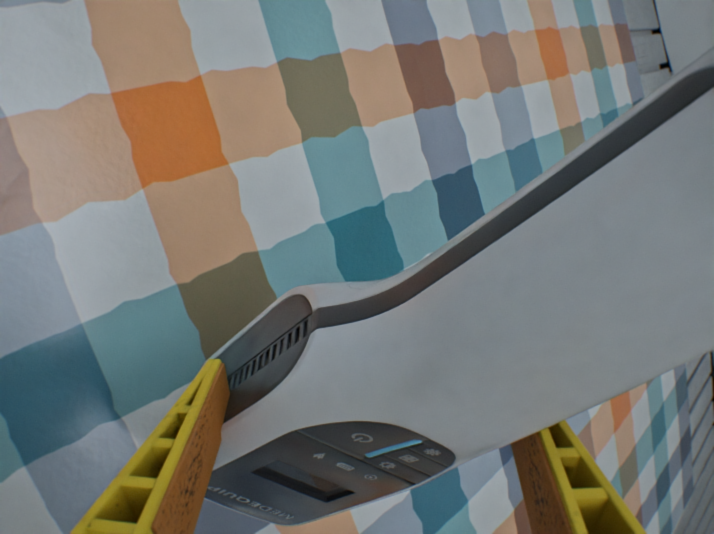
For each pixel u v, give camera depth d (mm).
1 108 188
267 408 136
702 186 75
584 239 90
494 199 379
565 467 119
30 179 195
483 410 114
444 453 132
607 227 87
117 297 217
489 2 384
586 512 108
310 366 130
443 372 108
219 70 247
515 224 106
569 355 98
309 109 280
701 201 75
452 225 350
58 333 201
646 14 599
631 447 536
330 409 127
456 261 116
